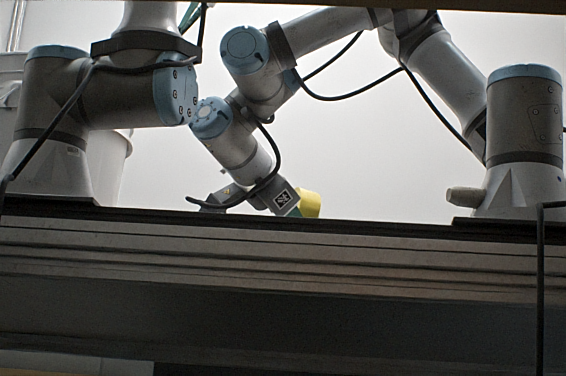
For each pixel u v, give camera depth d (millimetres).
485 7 493
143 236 1036
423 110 2012
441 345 1597
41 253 1048
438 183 1964
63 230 1044
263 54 1211
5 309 1568
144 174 2010
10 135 1505
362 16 1226
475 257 1006
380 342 1611
